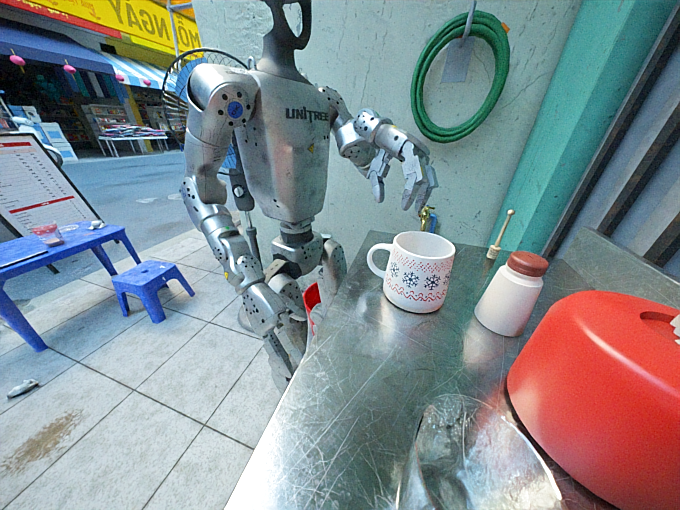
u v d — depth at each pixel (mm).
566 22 646
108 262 1616
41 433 813
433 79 800
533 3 649
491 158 853
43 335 1185
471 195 934
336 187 1110
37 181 1636
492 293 293
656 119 434
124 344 1147
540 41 679
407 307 323
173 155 7924
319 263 715
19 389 913
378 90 868
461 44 706
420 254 377
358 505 158
